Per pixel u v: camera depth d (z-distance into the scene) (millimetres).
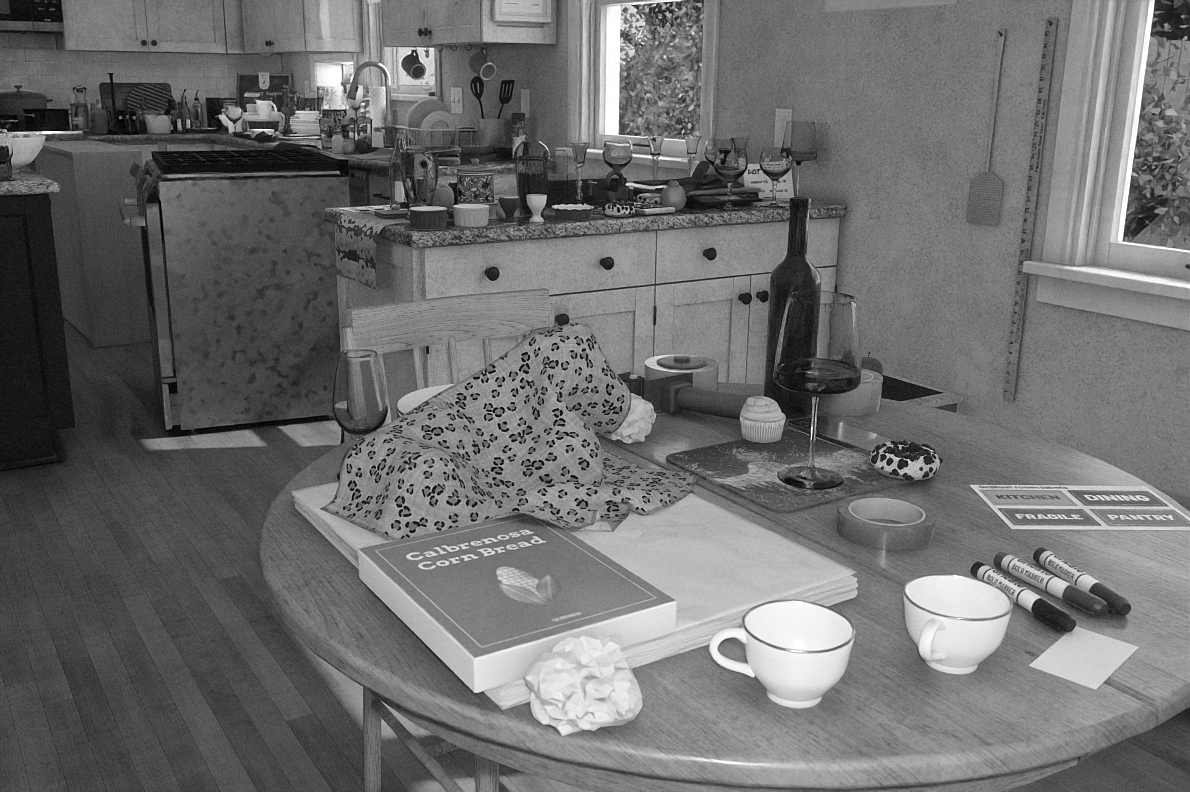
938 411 1679
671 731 844
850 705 882
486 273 2633
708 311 3059
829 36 3182
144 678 2377
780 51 3357
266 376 4042
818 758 813
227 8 6720
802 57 3283
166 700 2294
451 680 913
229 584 2822
